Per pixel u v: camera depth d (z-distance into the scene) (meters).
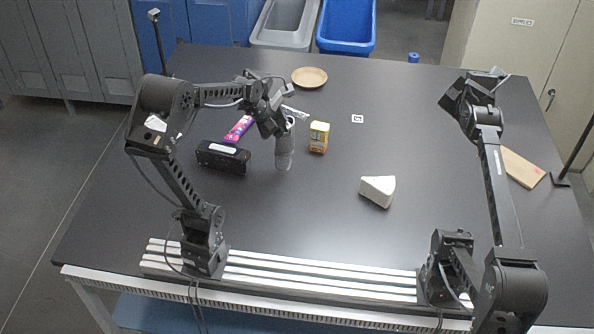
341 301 1.168
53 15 2.285
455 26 2.342
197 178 1.477
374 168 1.524
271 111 1.279
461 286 1.079
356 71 1.940
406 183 1.478
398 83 1.884
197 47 2.063
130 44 2.358
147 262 1.196
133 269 1.225
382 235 1.327
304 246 1.295
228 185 1.457
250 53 2.029
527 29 1.985
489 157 0.841
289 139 1.355
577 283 1.205
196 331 1.614
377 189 1.371
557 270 1.238
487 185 0.821
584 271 1.233
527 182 1.471
